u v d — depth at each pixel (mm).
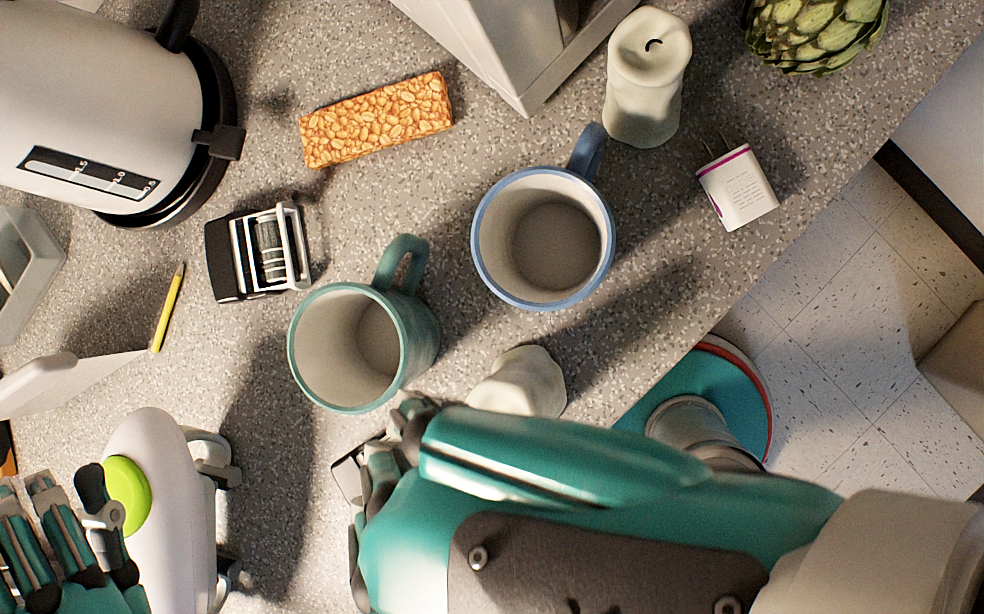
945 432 1135
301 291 459
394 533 81
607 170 407
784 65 331
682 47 287
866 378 1176
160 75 399
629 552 62
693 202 395
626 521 66
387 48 441
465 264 430
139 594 180
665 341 401
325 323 395
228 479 457
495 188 332
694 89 393
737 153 363
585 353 413
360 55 446
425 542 77
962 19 349
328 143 436
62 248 518
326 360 395
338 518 457
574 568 64
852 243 1180
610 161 407
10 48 288
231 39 472
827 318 1194
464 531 74
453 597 72
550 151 416
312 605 464
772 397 1223
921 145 990
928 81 356
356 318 436
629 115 354
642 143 393
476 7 234
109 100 357
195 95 433
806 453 1207
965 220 1039
